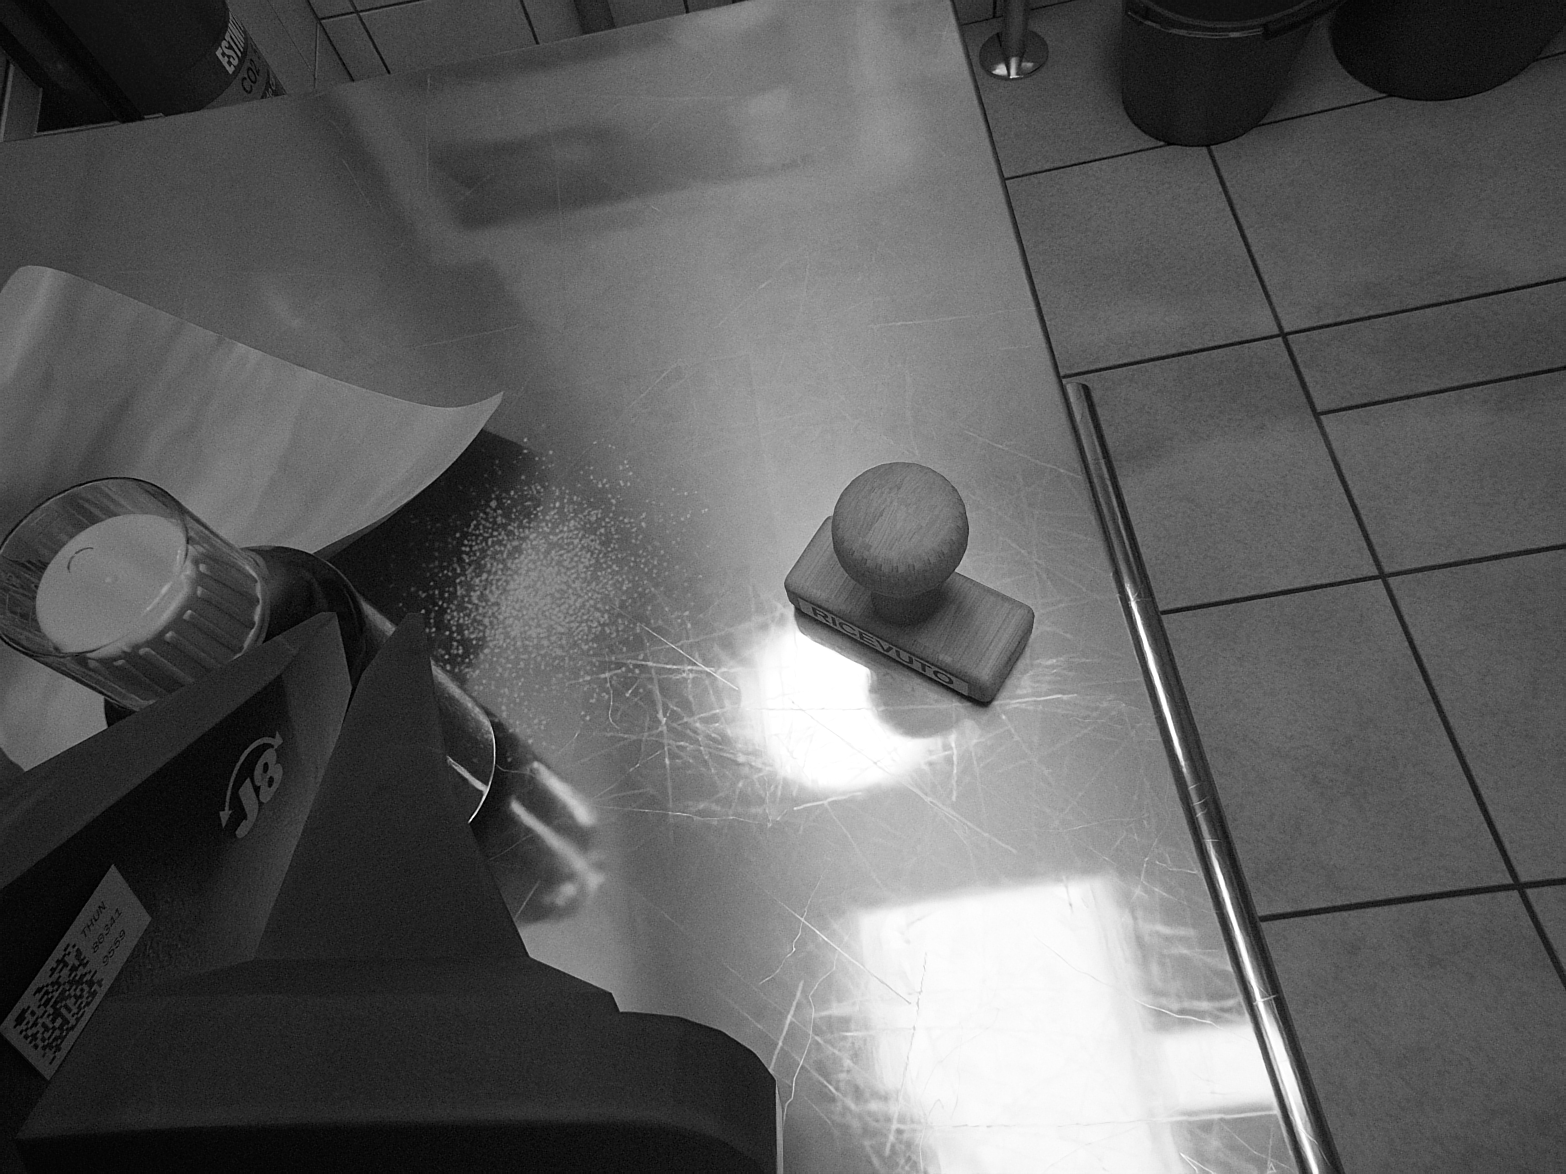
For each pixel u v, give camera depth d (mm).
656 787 309
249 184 430
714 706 316
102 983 89
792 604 326
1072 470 333
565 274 391
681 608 331
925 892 287
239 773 105
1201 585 1225
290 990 54
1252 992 342
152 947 95
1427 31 1370
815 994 281
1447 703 1139
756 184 397
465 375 378
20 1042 82
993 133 1536
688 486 348
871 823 297
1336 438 1277
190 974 101
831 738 308
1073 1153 259
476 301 391
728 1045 52
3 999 80
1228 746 1149
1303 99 1486
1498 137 1418
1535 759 1107
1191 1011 268
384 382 381
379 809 88
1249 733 1151
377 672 110
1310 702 1157
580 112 423
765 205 392
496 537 350
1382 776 1118
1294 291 1366
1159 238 1426
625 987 287
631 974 289
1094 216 1454
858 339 363
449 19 1521
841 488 341
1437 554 1205
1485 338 1305
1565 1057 1005
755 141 405
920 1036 274
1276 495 1258
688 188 400
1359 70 1471
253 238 417
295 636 118
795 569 312
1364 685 1157
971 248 372
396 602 344
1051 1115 263
